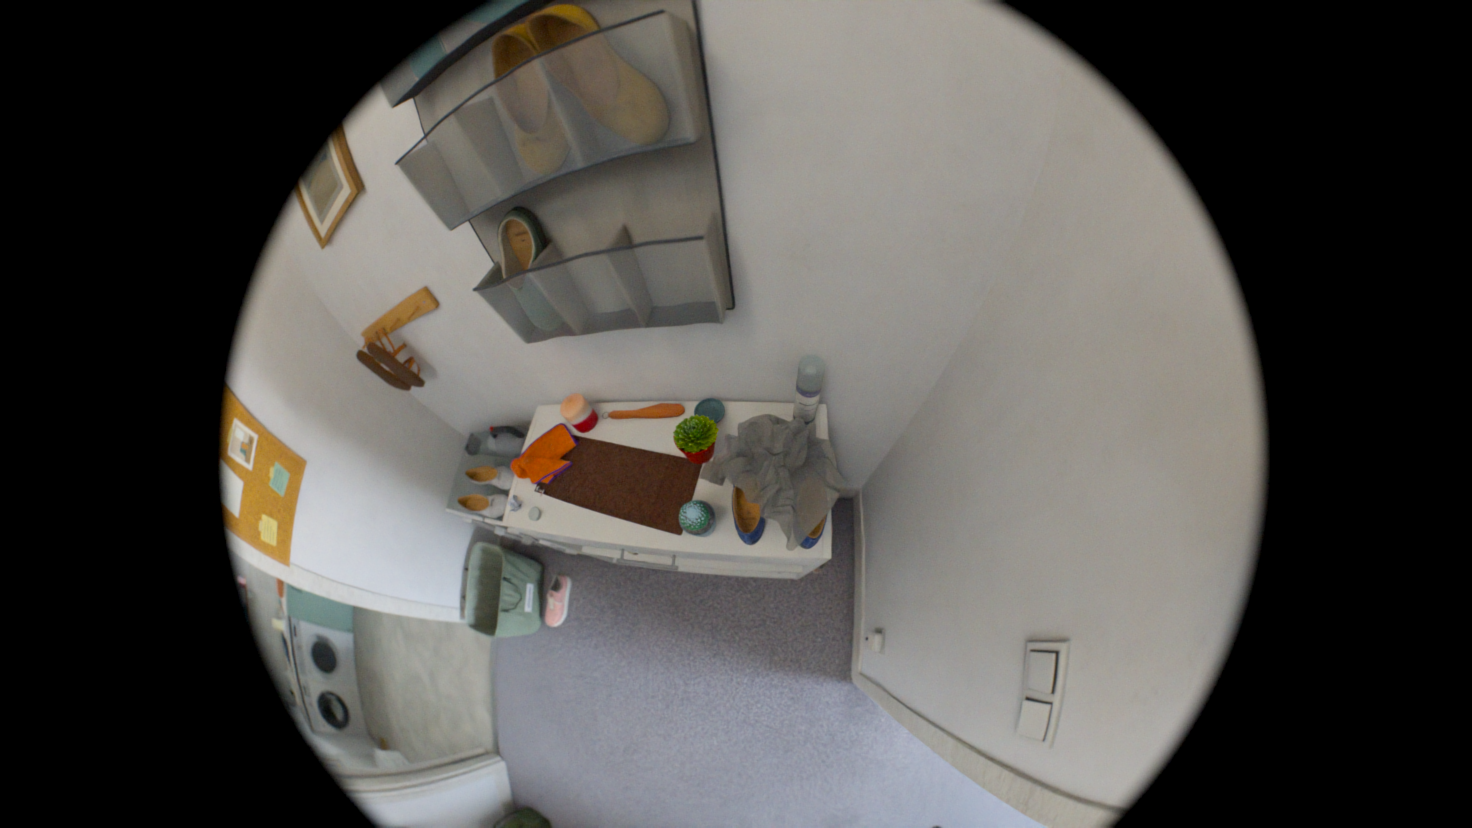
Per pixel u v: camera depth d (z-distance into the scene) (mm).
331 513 404
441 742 818
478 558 1100
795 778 895
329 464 408
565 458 747
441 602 875
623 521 675
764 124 245
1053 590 263
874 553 1075
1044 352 301
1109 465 196
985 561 438
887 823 696
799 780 888
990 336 430
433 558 879
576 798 812
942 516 617
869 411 801
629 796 851
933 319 500
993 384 438
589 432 778
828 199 336
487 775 682
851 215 353
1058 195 175
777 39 130
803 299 507
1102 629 159
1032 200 229
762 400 797
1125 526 163
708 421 662
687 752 977
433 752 751
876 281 451
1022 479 364
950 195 284
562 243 390
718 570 1259
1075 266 201
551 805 761
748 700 1079
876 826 698
